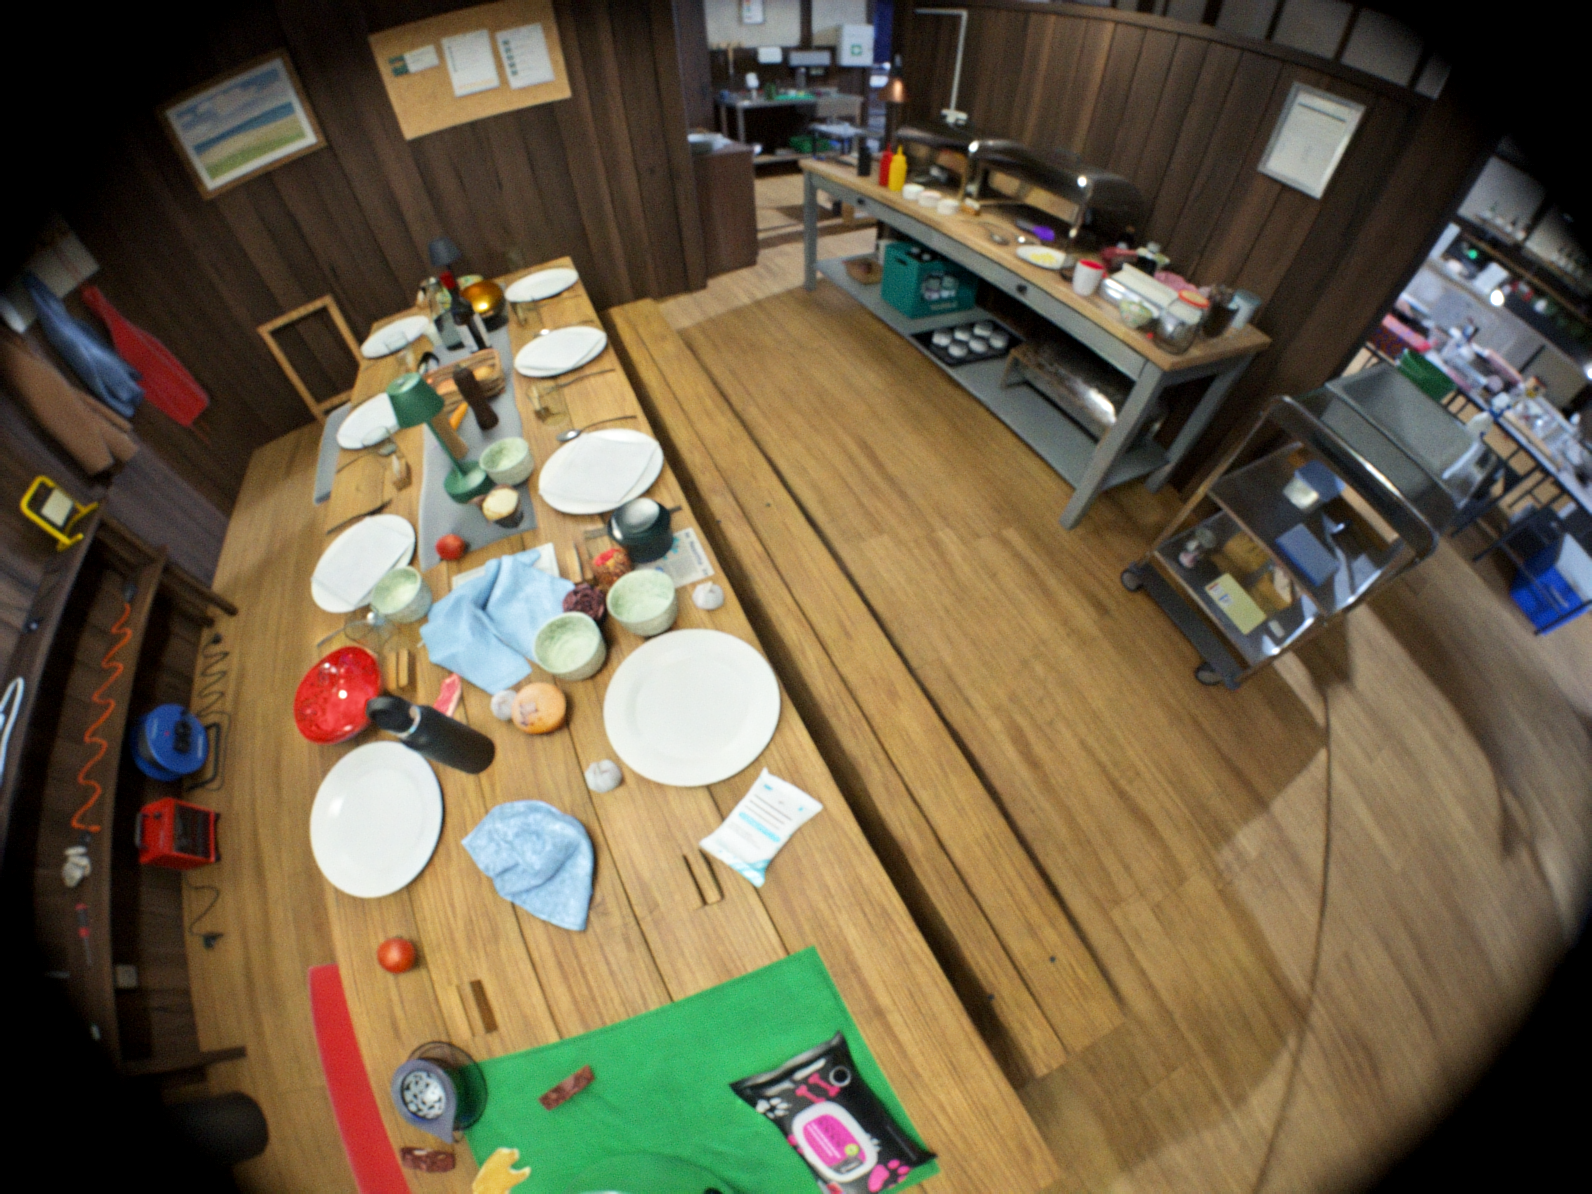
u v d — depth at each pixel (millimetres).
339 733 744
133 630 1200
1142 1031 1024
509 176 2072
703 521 1413
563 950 608
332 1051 632
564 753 771
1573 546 1517
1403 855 1180
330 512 1075
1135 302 1276
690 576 954
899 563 1891
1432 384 955
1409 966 967
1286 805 1340
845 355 2641
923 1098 500
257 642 1701
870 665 1178
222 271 1646
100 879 743
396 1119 438
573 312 1549
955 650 1697
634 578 877
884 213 2081
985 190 2088
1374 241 932
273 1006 976
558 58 1680
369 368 1456
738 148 2639
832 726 1100
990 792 1439
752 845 677
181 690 1498
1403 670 1578
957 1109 489
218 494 2048
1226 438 1737
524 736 785
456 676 831
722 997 581
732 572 1320
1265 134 1046
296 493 2194
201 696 1542
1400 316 2004
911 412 2369
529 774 750
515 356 1410
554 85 1783
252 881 1188
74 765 906
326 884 625
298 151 1445
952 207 1793
